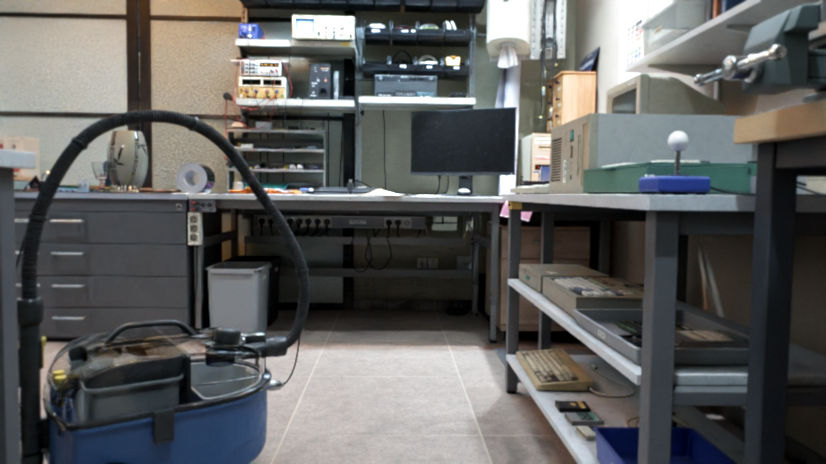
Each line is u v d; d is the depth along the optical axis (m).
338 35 3.351
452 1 3.494
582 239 2.996
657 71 2.234
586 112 3.370
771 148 0.900
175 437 1.350
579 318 1.429
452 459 1.706
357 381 2.400
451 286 3.899
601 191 1.314
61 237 2.920
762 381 0.917
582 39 3.685
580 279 1.793
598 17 3.400
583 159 1.497
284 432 1.883
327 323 3.453
